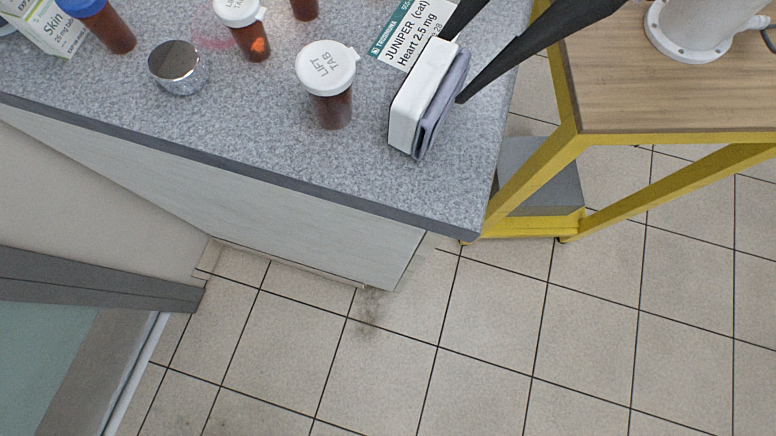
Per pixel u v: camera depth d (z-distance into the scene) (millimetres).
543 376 1116
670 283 1208
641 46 541
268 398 1085
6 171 520
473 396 1096
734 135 530
